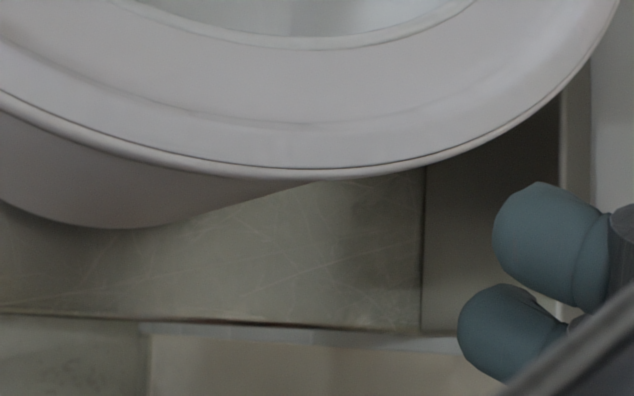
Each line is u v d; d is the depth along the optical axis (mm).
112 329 1094
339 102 127
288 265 319
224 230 303
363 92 130
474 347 122
